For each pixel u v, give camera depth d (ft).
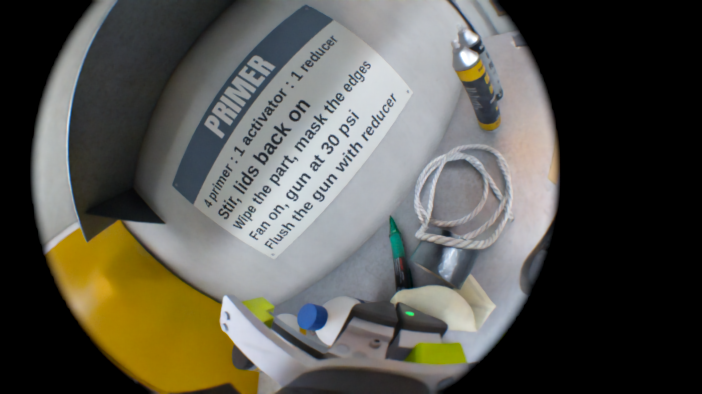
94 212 0.380
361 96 0.785
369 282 0.745
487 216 0.297
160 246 1.069
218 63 0.716
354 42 0.690
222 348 0.702
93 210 0.378
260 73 0.744
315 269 1.106
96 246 0.451
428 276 0.448
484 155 0.419
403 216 0.873
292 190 0.918
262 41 0.687
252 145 0.847
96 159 0.368
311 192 0.924
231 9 0.593
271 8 0.615
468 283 0.214
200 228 0.993
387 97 0.783
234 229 0.984
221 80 0.748
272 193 0.920
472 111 0.570
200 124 0.803
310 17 0.640
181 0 0.273
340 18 0.642
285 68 0.740
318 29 0.668
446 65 0.677
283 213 0.955
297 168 0.885
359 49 0.703
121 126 0.508
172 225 0.993
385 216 0.996
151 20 0.236
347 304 0.403
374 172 0.908
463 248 0.243
